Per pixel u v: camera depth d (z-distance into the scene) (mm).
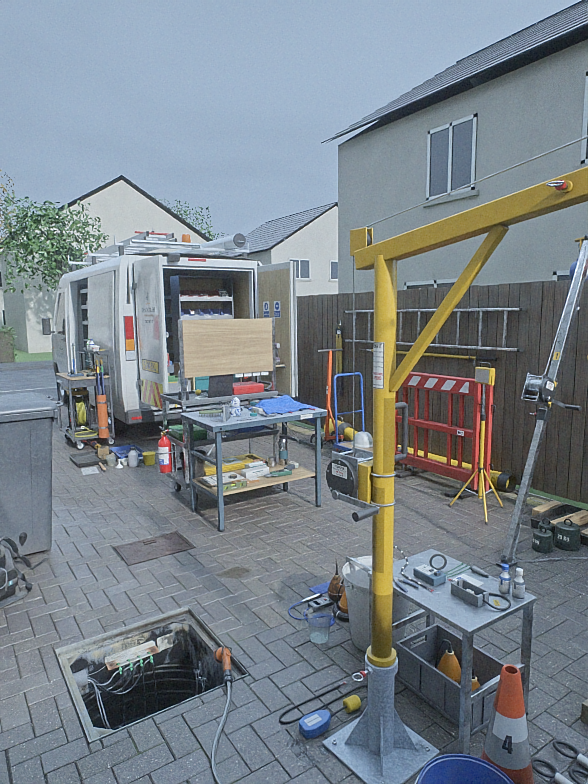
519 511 3357
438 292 5296
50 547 3649
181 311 7367
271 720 2113
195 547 3703
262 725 2088
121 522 4153
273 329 4743
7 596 3056
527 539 3746
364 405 6384
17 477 3438
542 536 3516
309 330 7176
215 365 4479
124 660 2696
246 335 4607
